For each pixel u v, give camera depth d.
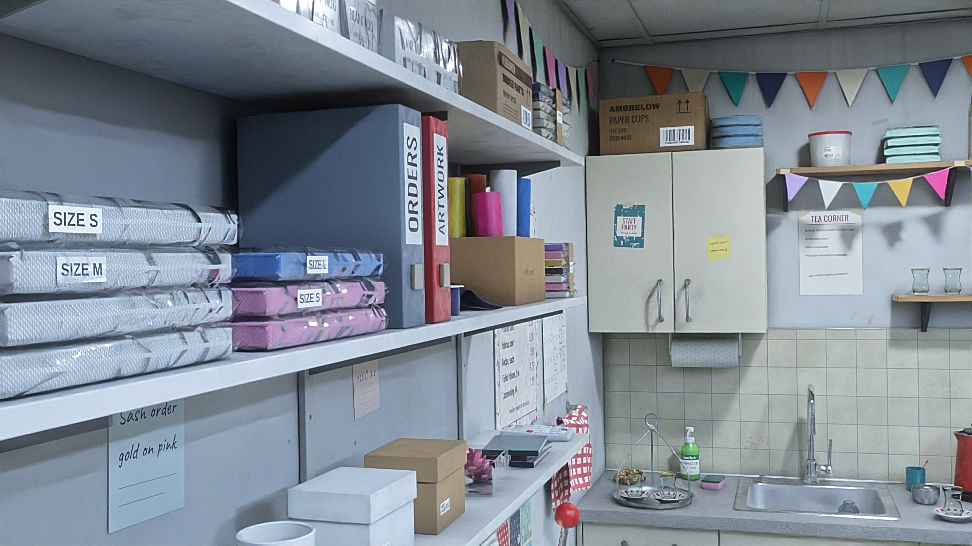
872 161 3.387
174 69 1.004
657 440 3.613
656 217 3.313
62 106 0.928
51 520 0.906
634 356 3.634
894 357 3.367
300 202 1.147
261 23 0.822
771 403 3.491
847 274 3.415
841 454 3.423
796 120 3.460
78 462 0.942
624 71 3.639
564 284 1.976
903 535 2.817
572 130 3.194
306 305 0.889
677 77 3.581
